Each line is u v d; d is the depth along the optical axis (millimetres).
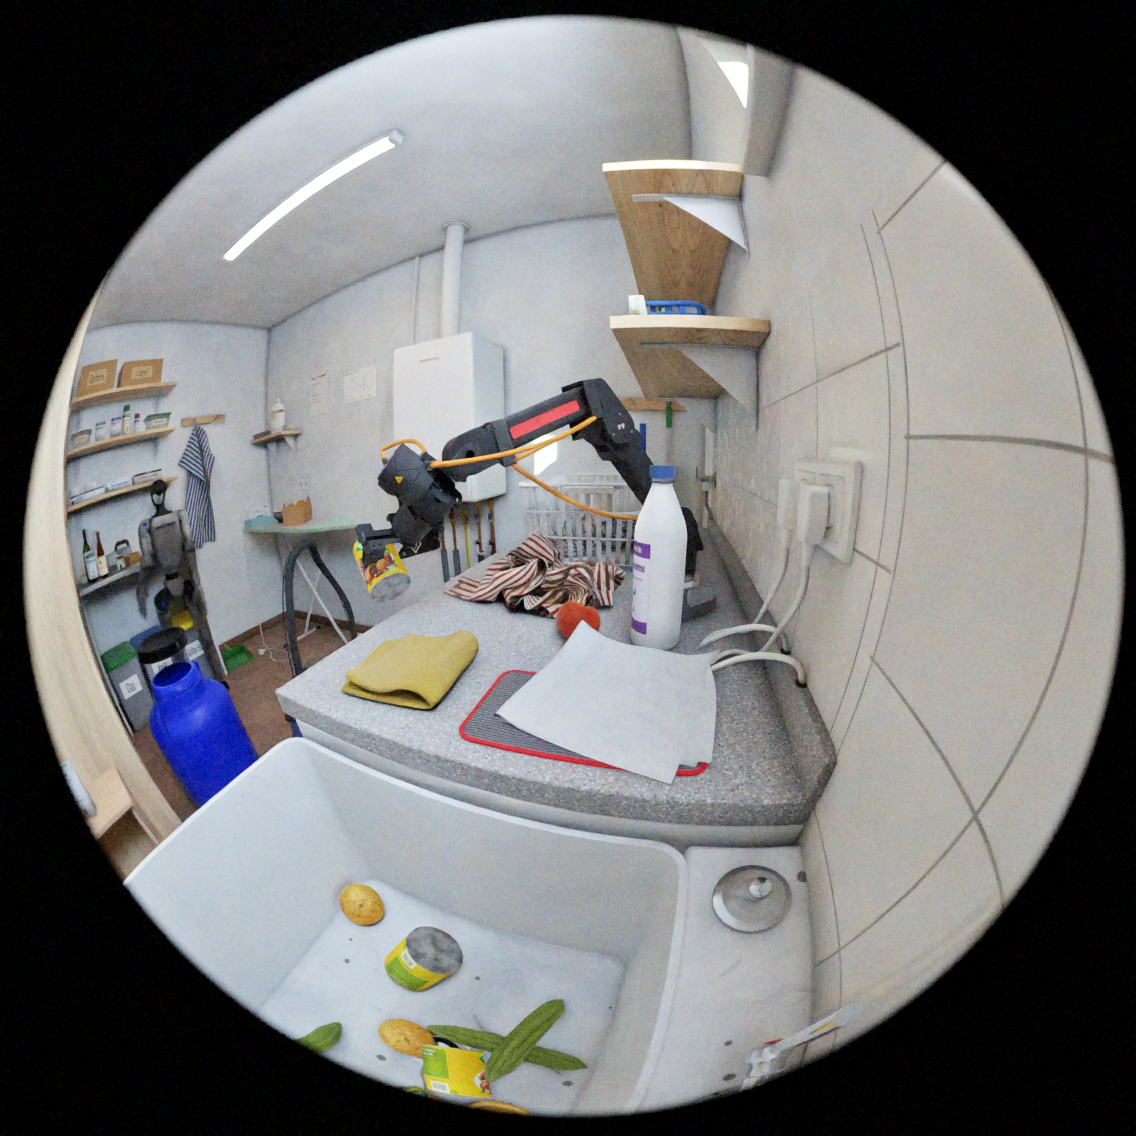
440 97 475
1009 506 85
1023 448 70
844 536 259
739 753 321
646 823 291
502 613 665
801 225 254
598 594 679
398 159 790
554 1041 202
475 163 936
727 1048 75
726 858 252
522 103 587
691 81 372
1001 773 65
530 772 313
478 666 493
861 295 185
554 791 303
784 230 306
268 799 318
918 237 90
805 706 305
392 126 569
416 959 253
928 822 103
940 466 138
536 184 1145
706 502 1265
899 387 168
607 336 1644
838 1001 69
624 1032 160
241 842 254
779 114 146
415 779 353
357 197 968
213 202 446
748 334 492
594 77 448
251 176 458
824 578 316
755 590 606
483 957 339
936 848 87
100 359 619
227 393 1886
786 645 398
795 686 339
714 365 587
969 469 113
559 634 586
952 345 104
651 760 316
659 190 479
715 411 1185
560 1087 109
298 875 317
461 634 495
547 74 428
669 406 1621
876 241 136
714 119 388
